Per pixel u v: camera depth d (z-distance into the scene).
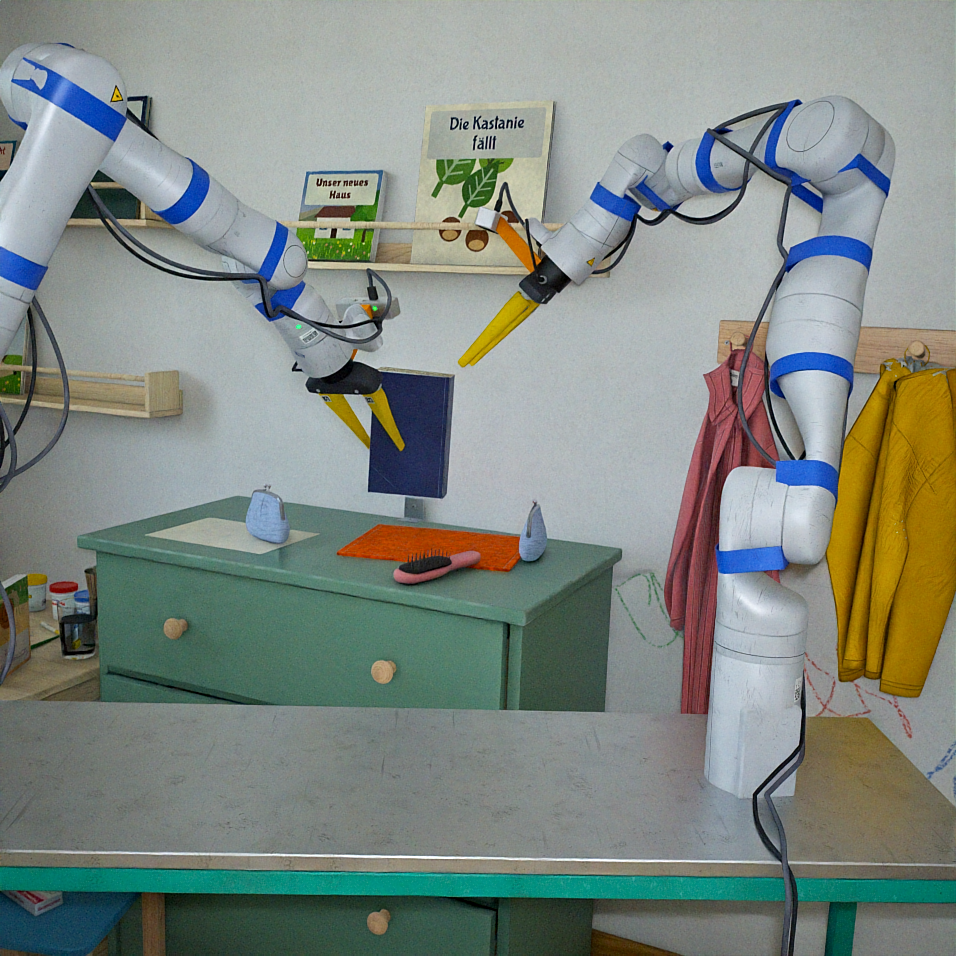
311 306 1.343
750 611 1.077
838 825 1.054
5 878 0.962
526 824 1.034
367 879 0.973
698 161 1.326
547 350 1.871
